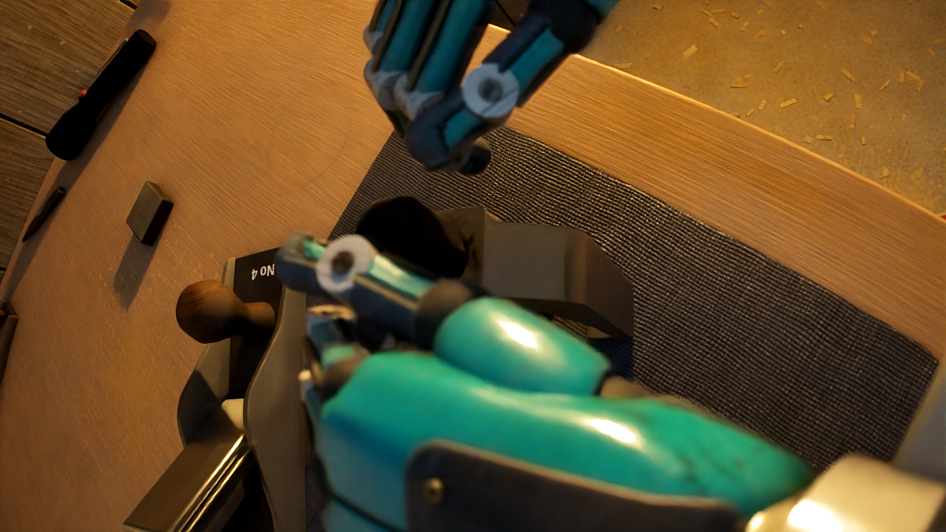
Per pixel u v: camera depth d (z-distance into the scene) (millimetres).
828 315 214
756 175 243
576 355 78
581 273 179
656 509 56
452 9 115
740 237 241
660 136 269
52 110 652
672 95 271
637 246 259
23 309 550
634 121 277
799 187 233
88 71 666
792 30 1087
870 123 976
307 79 397
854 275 215
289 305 329
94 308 466
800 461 62
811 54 1058
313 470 89
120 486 395
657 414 68
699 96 1153
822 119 1023
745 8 1147
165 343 402
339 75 382
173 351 396
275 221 375
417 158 118
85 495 417
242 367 345
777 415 215
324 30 403
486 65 115
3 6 544
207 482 265
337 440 81
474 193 306
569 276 176
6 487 498
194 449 296
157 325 412
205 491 262
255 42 441
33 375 506
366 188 342
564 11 114
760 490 57
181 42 505
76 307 484
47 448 464
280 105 404
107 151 524
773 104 1076
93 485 414
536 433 68
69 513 426
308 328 114
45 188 590
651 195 264
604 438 64
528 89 120
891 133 953
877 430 195
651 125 272
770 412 216
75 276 498
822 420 206
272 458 294
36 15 579
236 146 416
